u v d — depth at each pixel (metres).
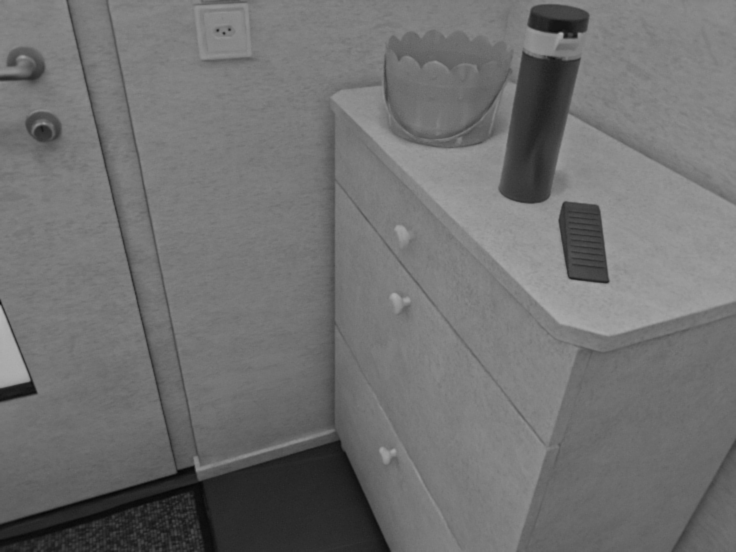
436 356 0.900
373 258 1.074
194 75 1.024
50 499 1.452
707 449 0.836
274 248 1.274
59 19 0.927
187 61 1.008
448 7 1.126
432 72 0.842
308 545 1.431
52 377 1.269
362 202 1.071
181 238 1.181
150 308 1.288
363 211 1.076
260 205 1.206
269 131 1.128
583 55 1.010
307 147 1.175
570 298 0.610
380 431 1.234
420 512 1.101
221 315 1.317
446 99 0.862
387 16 1.093
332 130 1.175
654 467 0.802
